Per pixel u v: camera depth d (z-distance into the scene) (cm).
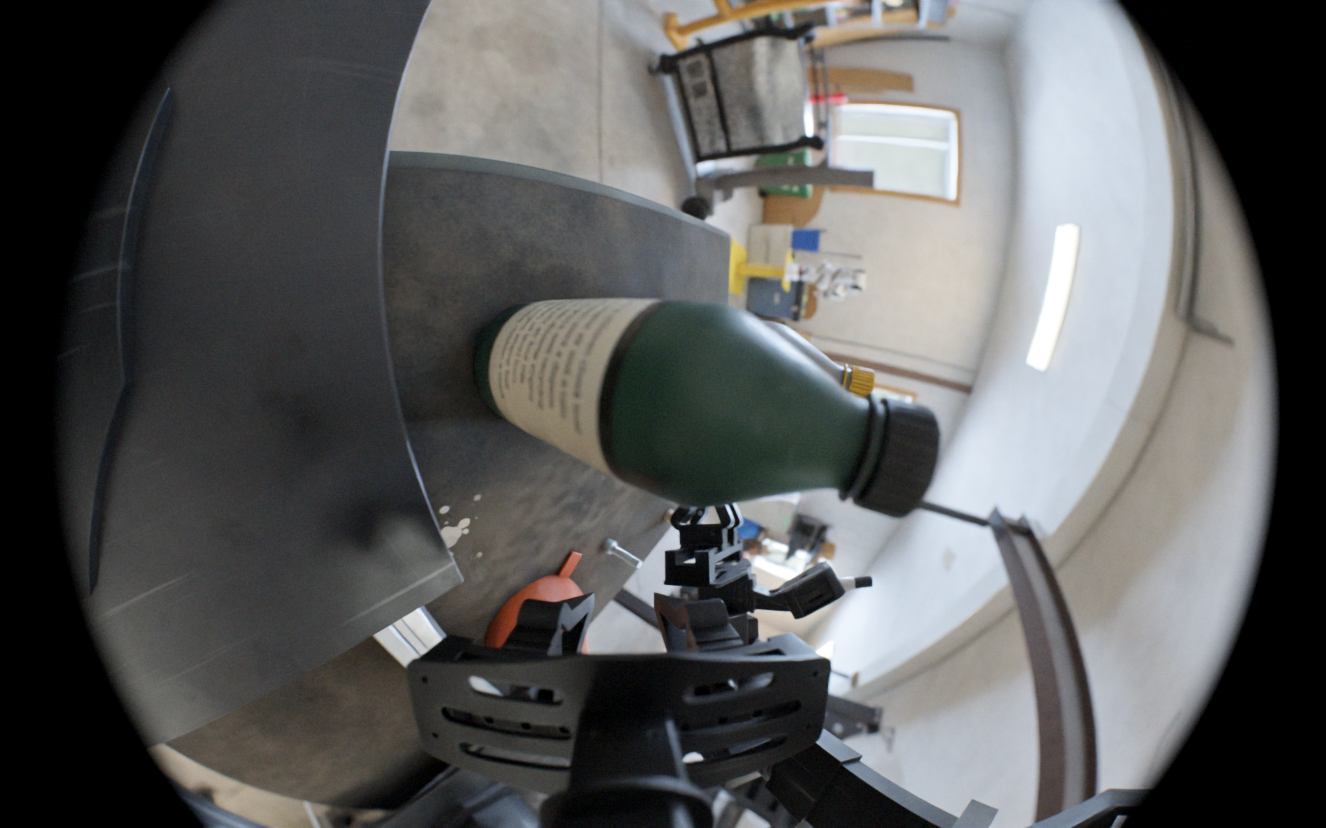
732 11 66.5
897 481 6.0
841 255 267.0
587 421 8.7
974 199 155.4
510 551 18.7
